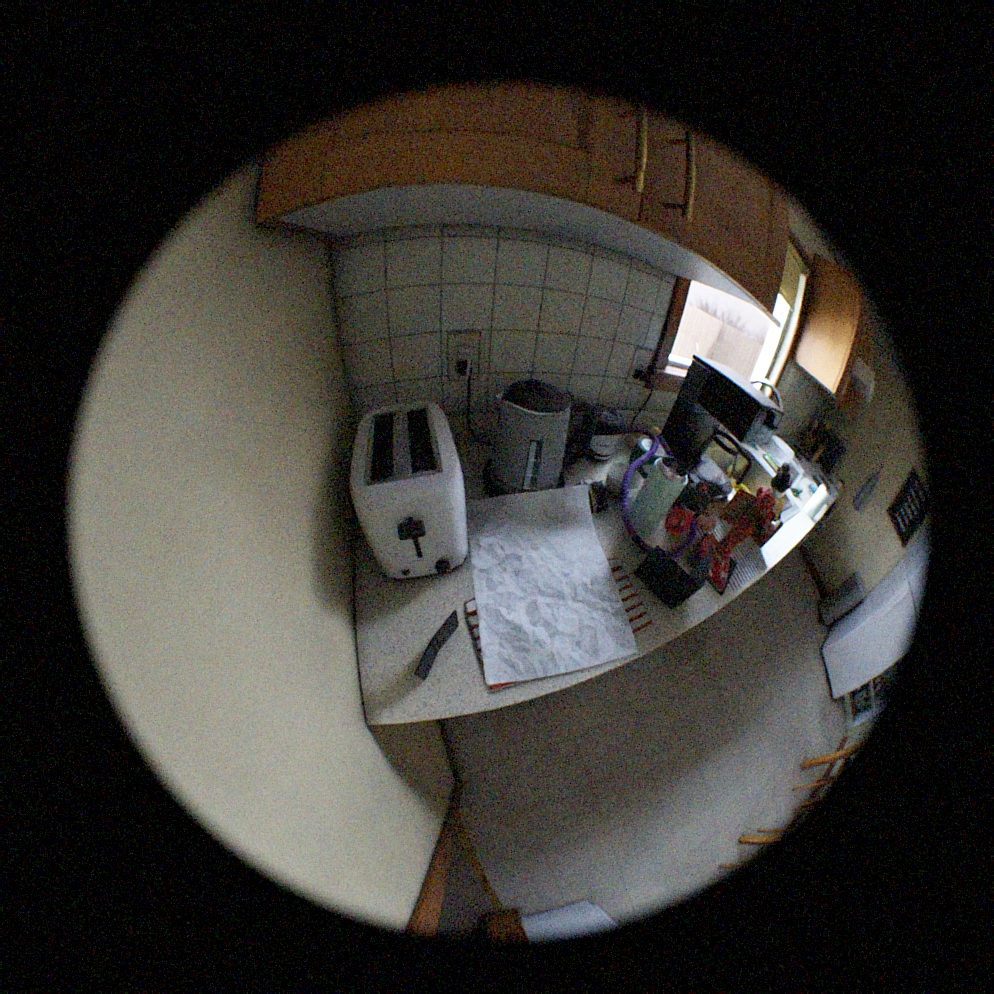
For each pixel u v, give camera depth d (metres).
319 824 0.080
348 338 0.441
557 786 0.768
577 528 0.546
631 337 0.586
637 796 0.678
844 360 0.325
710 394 0.508
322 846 0.058
